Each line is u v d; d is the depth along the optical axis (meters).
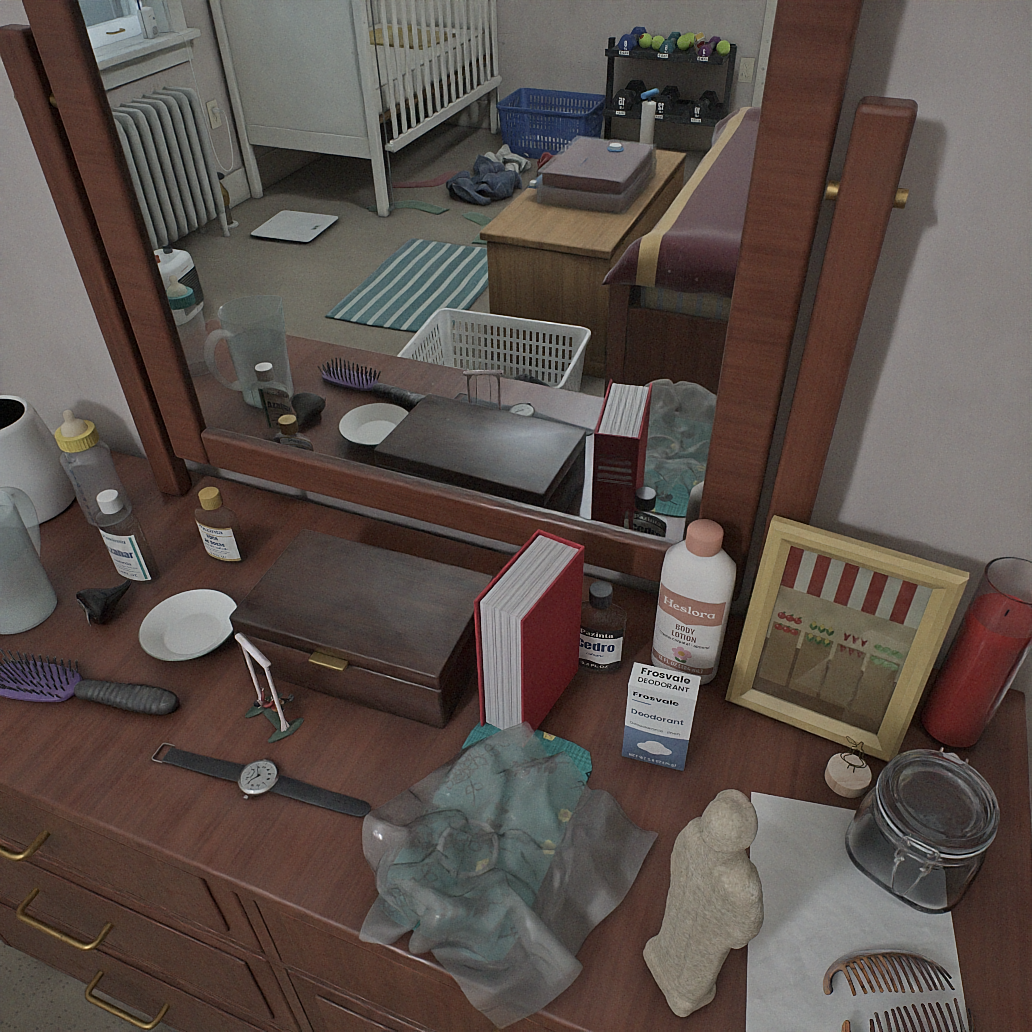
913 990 0.668
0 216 1.102
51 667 0.947
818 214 0.656
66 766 0.865
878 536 0.897
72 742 0.887
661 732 0.817
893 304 0.748
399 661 0.852
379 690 0.886
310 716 0.907
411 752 0.871
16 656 0.976
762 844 0.790
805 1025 0.675
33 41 0.836
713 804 0.529
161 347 1.018
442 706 0.869
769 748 0.868
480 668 0.835
